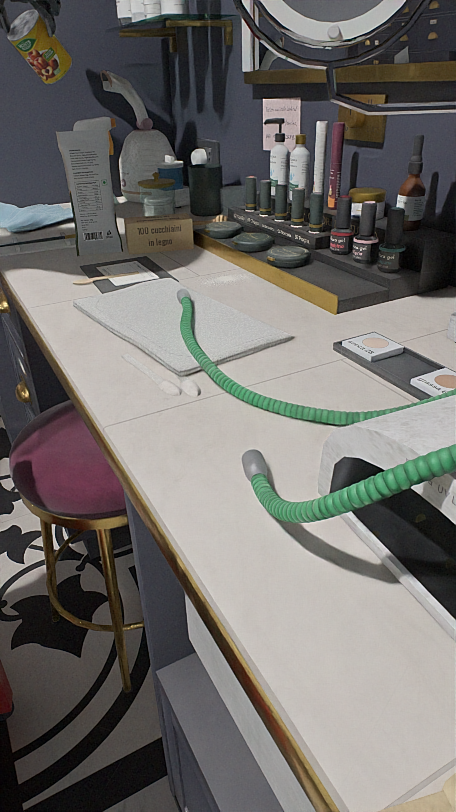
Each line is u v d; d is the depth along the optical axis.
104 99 1.307
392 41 0.507
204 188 1.140
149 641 0.665
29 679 1.115
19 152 1.272
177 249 0.944
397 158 0.779
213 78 1.157
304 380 0.529
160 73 1.340
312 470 0.408
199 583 0.325
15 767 0.972
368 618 0.296
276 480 0.399
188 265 0.867
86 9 1.214
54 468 0.892
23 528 1.496
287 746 0.253
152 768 0.965
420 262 0.703
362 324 0.643
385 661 0.274
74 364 0.573
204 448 0.436
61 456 0.914
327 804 0.228
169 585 0.629
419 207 0.715
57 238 0.981
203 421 0.471
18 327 1.137
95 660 1.148
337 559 0.332
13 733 1.023
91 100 1.296
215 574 0.325
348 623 0.293
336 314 0.670
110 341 0.621
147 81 1.334
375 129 0.790
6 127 1.239
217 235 0.929
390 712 0.252
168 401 0.502
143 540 0.579
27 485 0.890
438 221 0.745
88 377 0.547
